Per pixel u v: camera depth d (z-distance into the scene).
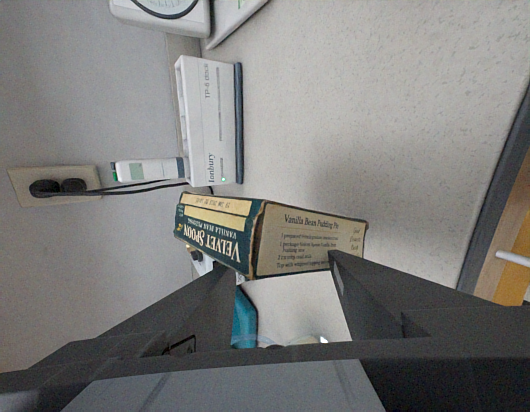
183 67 0.313
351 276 0.080
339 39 0.194
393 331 0.052
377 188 0.183
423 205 0.156
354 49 0.183
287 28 0.249
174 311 0.069
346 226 0.134
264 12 0.281
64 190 0.406
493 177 0.126
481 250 0.145
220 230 0.103
